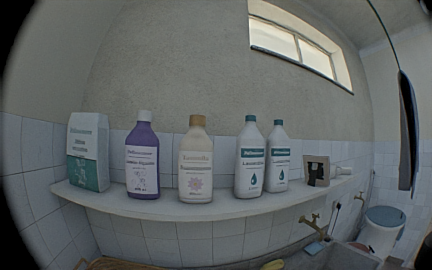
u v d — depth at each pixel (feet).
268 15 2.587
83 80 1.054
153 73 1.462
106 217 1.114
